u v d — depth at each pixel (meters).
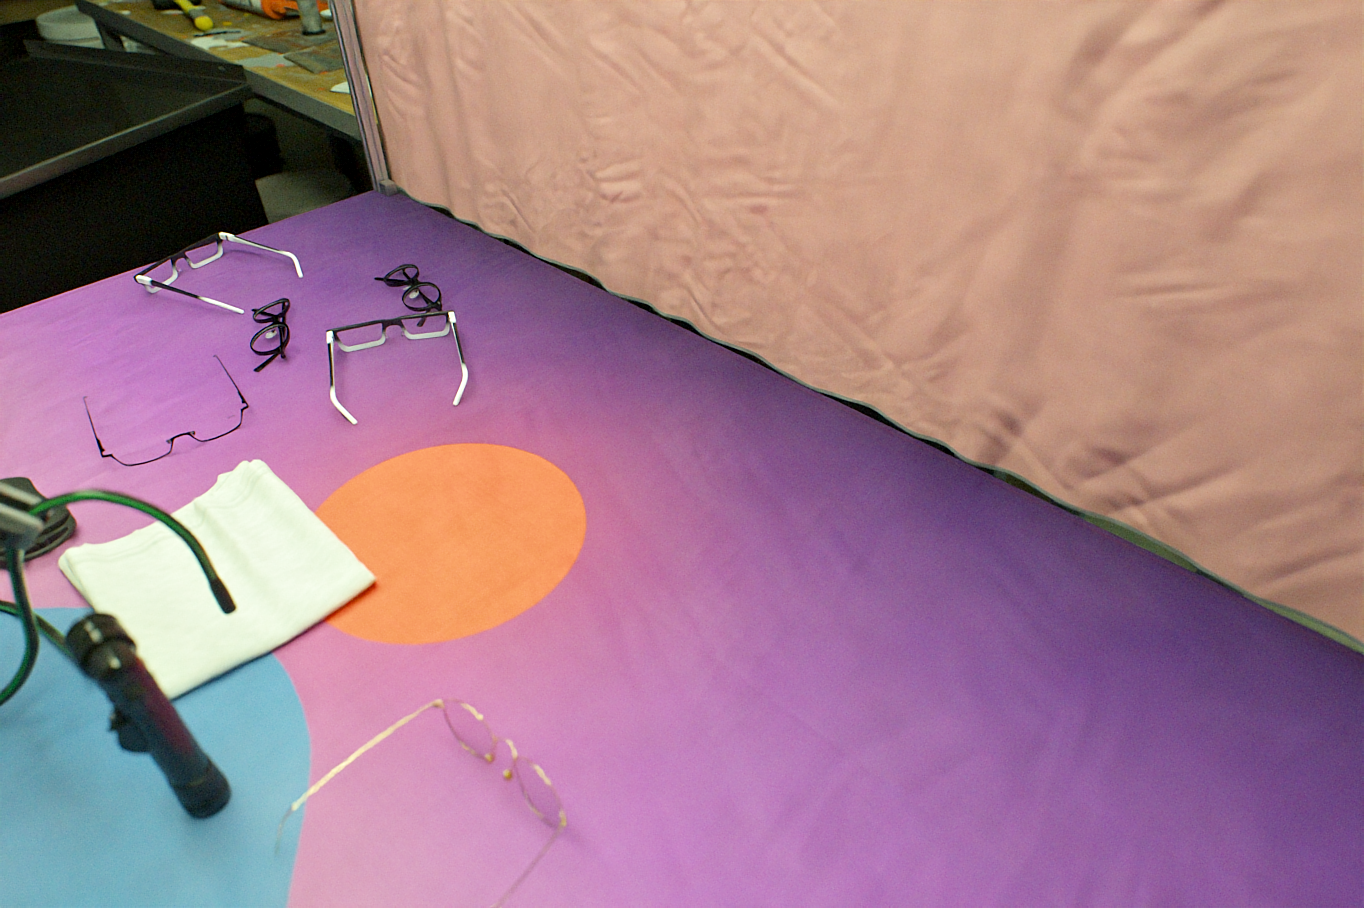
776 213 0.816
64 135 1.288
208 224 1.524
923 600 0.668
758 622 0.651
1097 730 0.578
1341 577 0.621
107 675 0.438
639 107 0.877
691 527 0.730
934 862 0.509
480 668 0.617
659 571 0.691
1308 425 0.584
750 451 0.810
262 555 0.684
